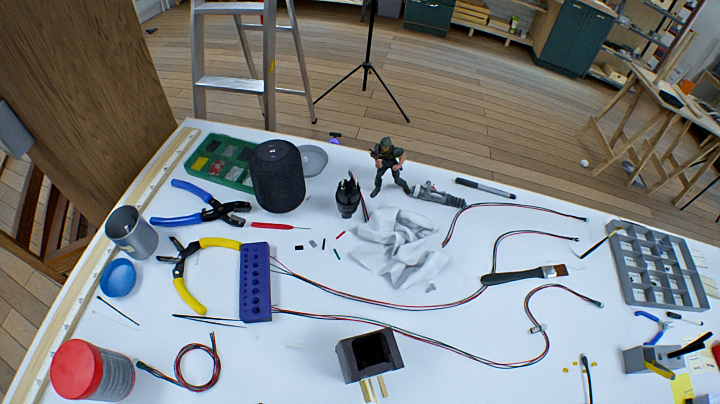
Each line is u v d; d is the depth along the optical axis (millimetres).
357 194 448
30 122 328
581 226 545
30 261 804
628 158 1998
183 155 571
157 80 556
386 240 468
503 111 2115
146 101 542
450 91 2194
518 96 2305
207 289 409
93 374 231
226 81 1055
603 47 2496
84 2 317
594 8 2106
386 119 1886
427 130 1857
